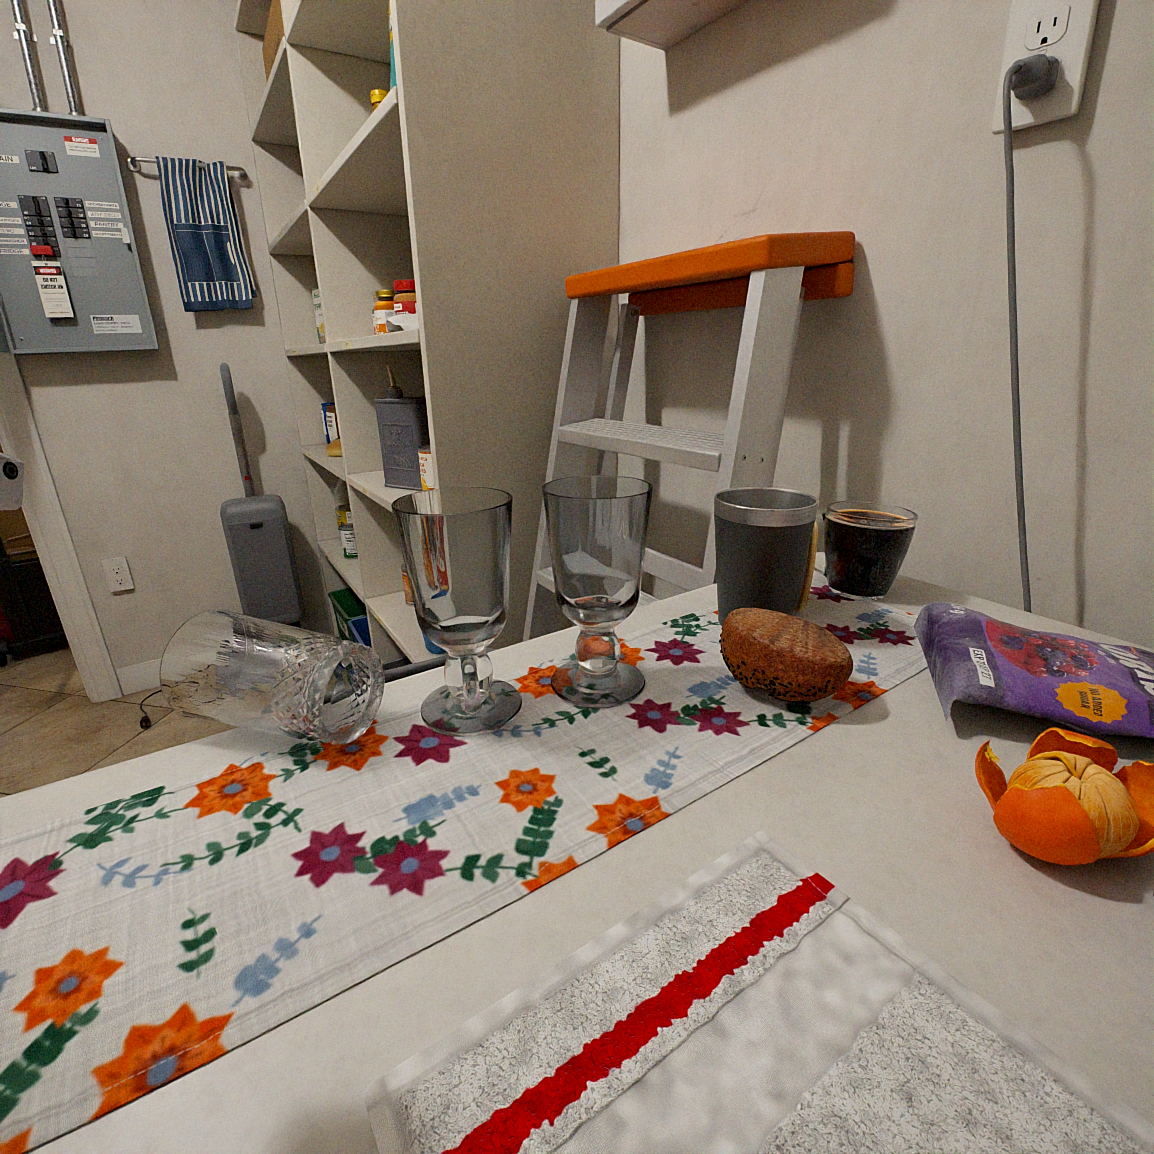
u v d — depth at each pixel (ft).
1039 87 1.595
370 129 2.932
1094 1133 0.561
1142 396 1.638
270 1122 0.604
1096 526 1.795
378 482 4.702
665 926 0.807
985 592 2.115
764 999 0.708
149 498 6.269
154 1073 0.643
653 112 2.941
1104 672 1.200
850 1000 0.703
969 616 1.411
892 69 1.992
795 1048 0.654
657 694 1.387
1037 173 1.726
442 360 3.001
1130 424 1.674
